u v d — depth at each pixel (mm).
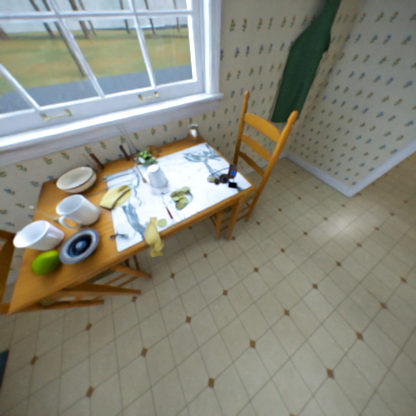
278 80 1006
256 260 1104
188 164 717
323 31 818
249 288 991
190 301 955
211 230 1275
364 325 855
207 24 622
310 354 788
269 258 1110
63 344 844
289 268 1062
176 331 864
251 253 1138
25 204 747
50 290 393
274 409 681
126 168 717
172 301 958
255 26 708
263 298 953
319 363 767
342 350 794
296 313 899
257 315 899
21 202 732
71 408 701
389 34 892
